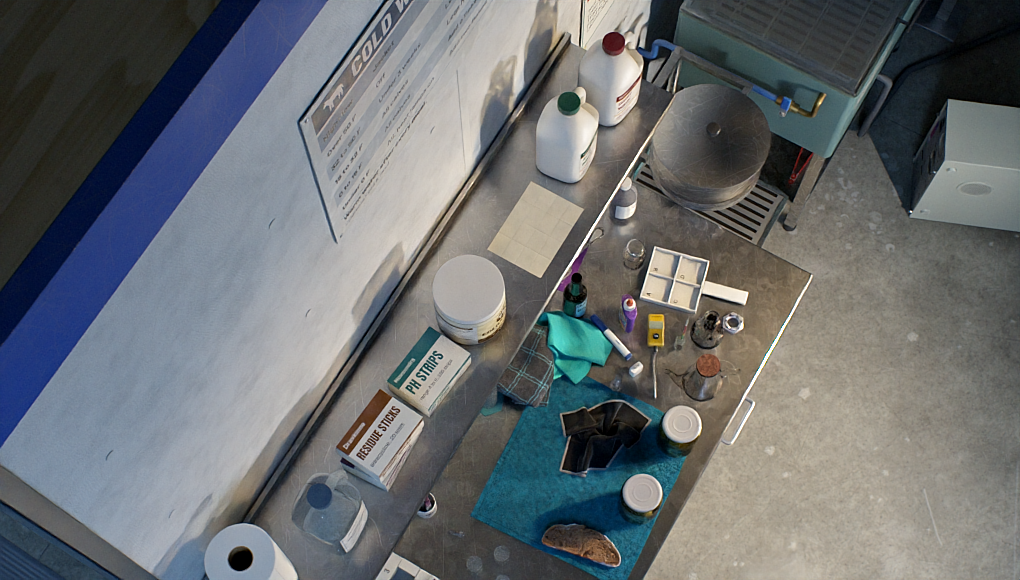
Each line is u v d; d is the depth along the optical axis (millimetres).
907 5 3859
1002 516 4329
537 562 3417
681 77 4150
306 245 2438
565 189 3174
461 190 3155
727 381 3563
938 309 4552
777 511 4339
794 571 4278
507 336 3060
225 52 1765
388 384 2983
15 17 1775
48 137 1719
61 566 4300
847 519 4329
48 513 2026
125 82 1743
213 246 2085
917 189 4593
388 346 3055
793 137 4104
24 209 1688
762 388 4469
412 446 2968
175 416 2288
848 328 4533
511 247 3129
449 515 3456
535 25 3030
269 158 2108
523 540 3430
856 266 4603
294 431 2928
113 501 2232
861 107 4793
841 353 4505
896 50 4857
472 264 2956
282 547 2913
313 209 2381
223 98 1823
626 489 3321
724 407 3541
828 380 4476
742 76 3971
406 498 2945
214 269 2131
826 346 4513
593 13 3405
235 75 1821
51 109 1732
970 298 4563
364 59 2234
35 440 1880
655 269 3660
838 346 4513
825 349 4510
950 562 4284
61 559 4307
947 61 4848
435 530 3444
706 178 3567
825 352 4507
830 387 4468
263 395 2633
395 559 3360
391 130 2517
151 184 1764
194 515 2622
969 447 4401
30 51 1758
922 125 4769
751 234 4195
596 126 3052
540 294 3092
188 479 2494
